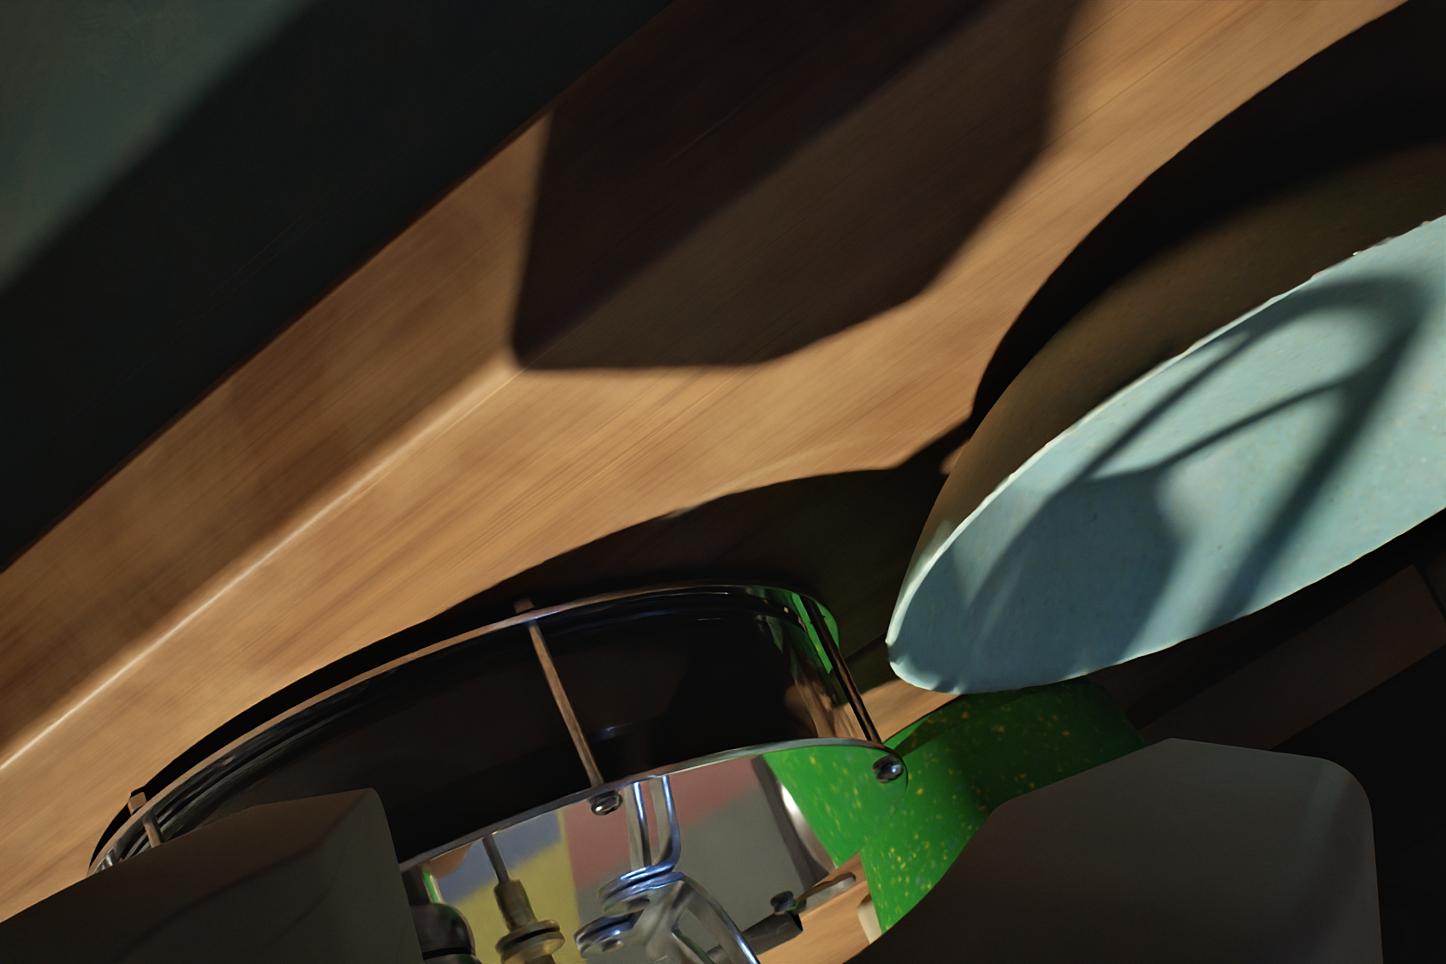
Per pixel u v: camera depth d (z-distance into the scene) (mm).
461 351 226
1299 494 327
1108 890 143
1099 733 387
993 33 204
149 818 277
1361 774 414
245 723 273
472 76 248
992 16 202
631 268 217
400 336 231
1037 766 380
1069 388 239
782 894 343
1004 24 203
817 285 234
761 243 221
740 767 275
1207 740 433
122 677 249
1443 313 307
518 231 224
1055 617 317
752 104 211
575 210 221
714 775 274
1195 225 256
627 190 218
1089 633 322
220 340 264
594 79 222
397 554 249
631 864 294
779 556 297
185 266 268
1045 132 225
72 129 283
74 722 253
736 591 290
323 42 261
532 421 235
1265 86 235
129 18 280
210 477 243
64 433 276
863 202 222
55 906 172
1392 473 326
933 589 288
